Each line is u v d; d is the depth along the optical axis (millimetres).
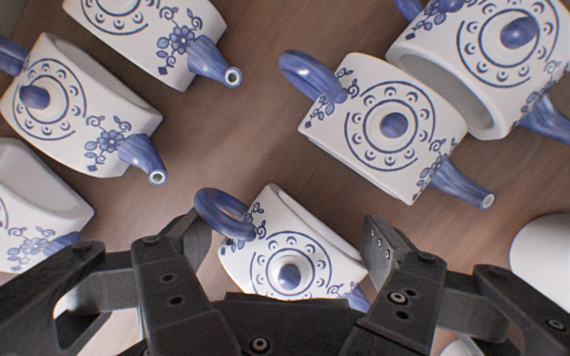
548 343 61
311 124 122
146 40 119
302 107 146
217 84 149
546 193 138
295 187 150
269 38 145
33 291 67
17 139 163
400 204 145
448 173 125
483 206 121
